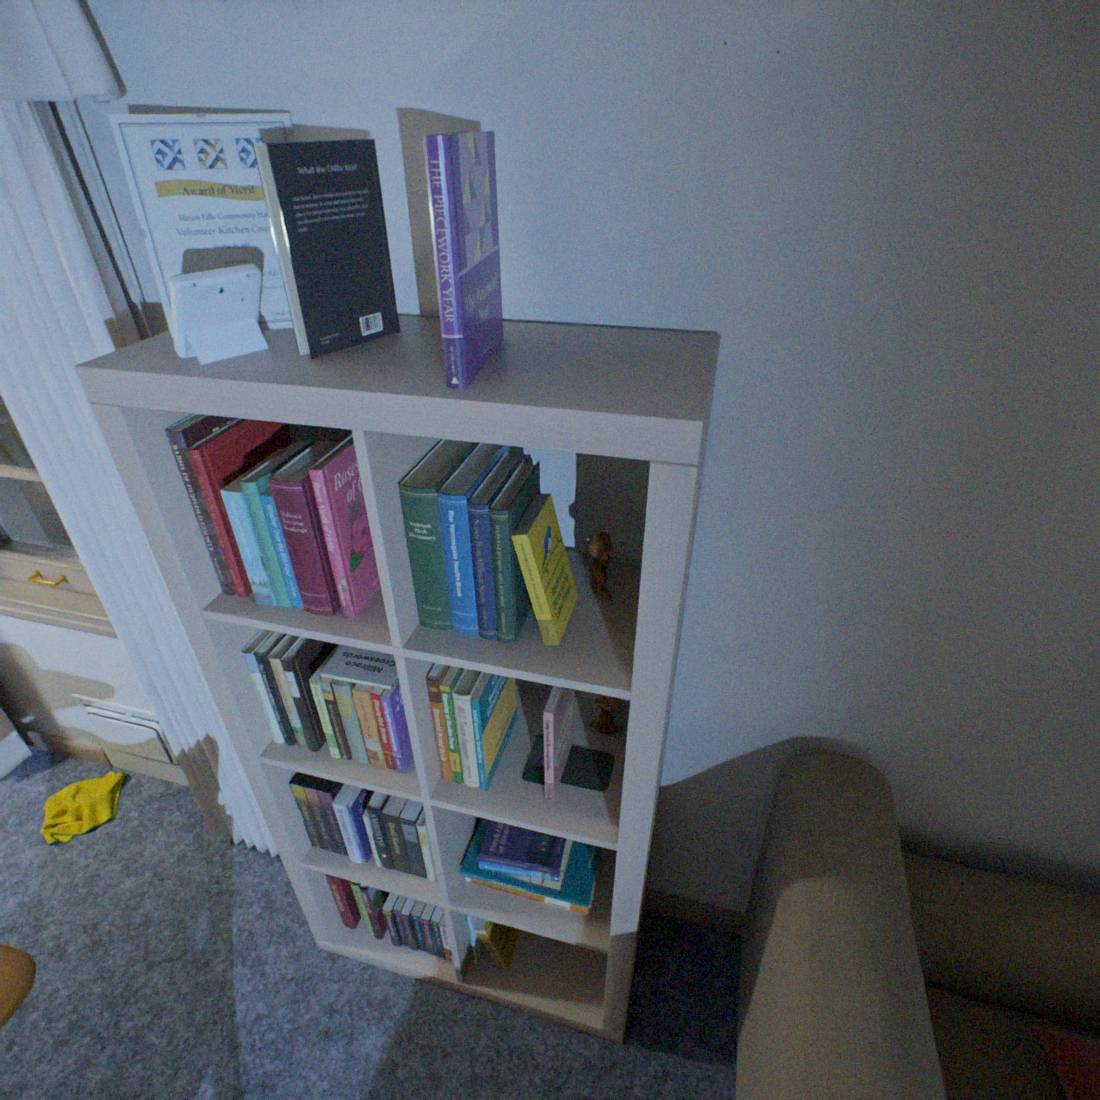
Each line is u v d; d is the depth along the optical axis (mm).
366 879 1436
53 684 2024
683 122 808
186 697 1578
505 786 1203
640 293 932
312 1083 1474
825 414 953
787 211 830
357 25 847
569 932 1336
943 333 856
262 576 1037
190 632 1097
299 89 907
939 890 1214
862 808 1134
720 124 799
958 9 693
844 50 733
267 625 1035
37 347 1119
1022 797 1237
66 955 1710
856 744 1277
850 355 901
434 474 914
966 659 1109
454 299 694
